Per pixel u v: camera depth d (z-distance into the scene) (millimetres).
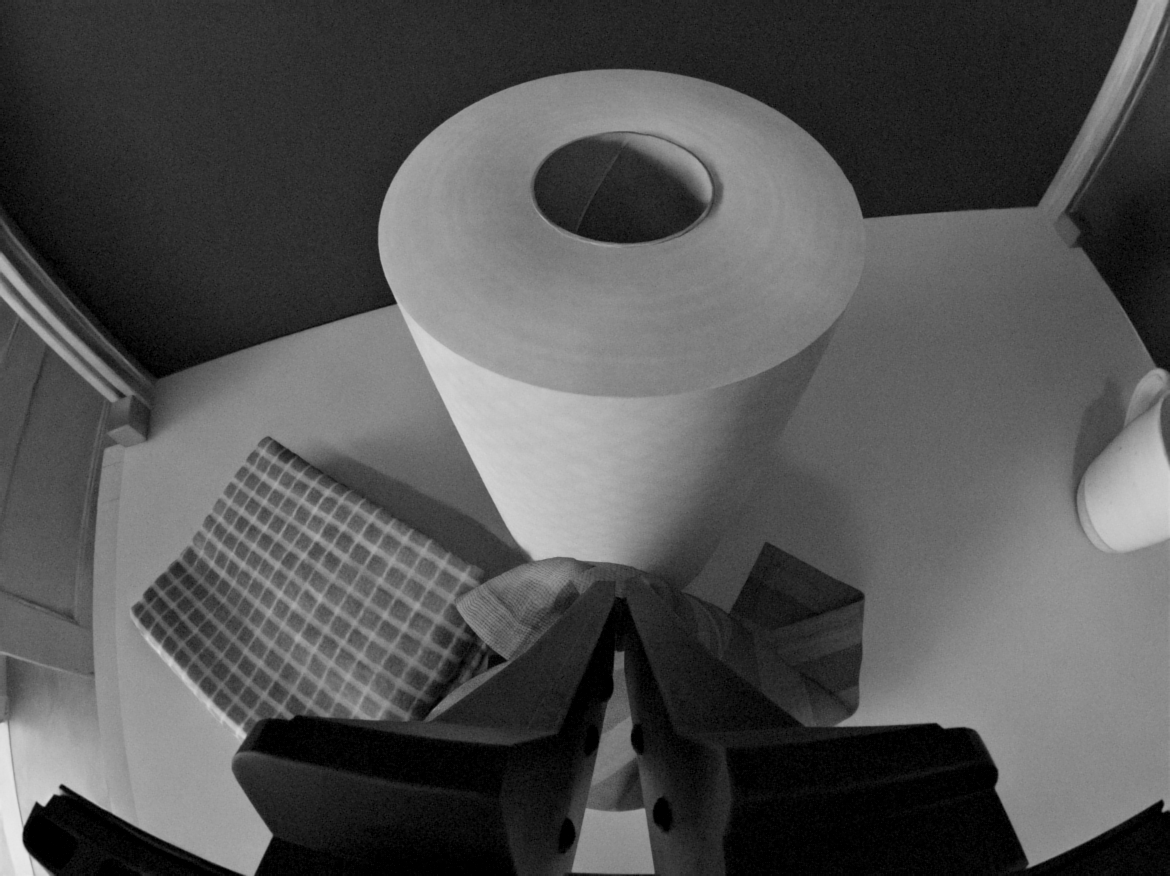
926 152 388
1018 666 283
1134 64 261
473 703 72
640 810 268
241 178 285
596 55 282
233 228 313
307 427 376
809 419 366
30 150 194
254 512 284
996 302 409
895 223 448
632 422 122
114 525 349
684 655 85
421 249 133
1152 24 215
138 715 283
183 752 275
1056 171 420
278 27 214
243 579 267
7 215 215
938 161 398
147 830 245
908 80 321
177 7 178
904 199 436
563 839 71
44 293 260
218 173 275
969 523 328
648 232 182
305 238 342
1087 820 223
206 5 185
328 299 396
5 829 781
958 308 406
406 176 146
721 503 190
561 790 70
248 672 238
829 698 272
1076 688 269
